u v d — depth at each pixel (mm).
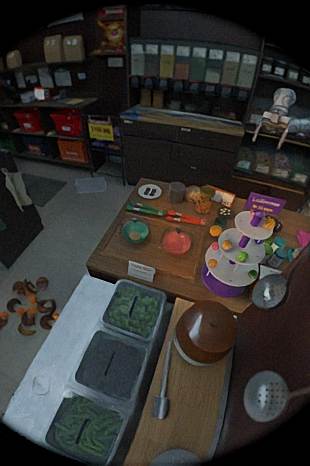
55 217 2292
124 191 2616
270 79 1722
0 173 1499
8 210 1671
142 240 850
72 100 2392
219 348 430
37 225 2068
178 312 660
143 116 1957
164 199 1092
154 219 962
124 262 824
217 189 1026
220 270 679
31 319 1459
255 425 320
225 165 2021
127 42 1635
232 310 694
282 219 998
